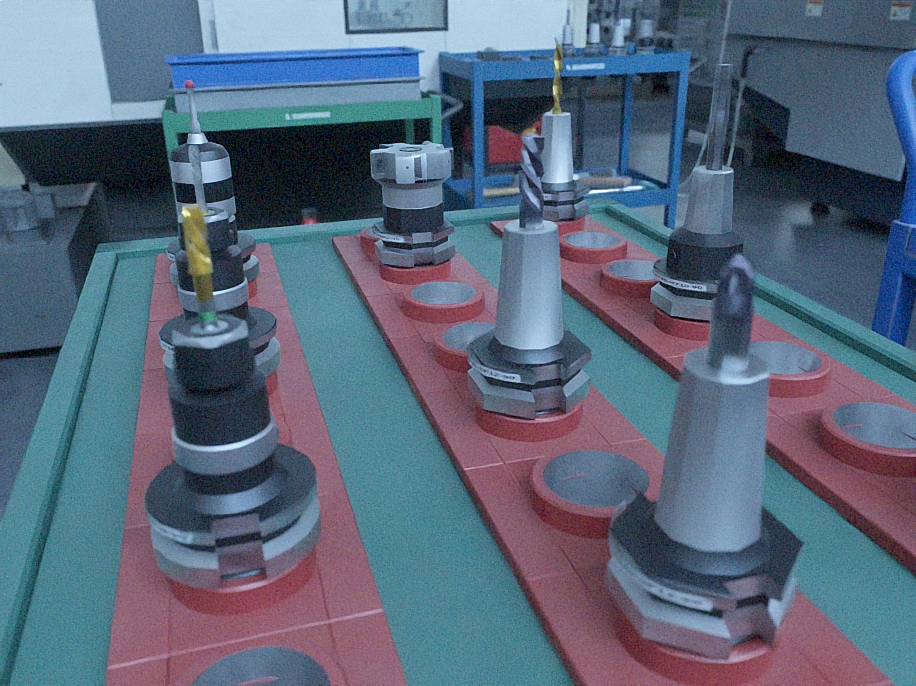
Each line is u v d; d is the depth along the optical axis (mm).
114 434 444
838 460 392
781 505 374
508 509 361
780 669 275
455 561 342
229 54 2116
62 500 388
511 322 405
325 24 2254
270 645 273
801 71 3805
